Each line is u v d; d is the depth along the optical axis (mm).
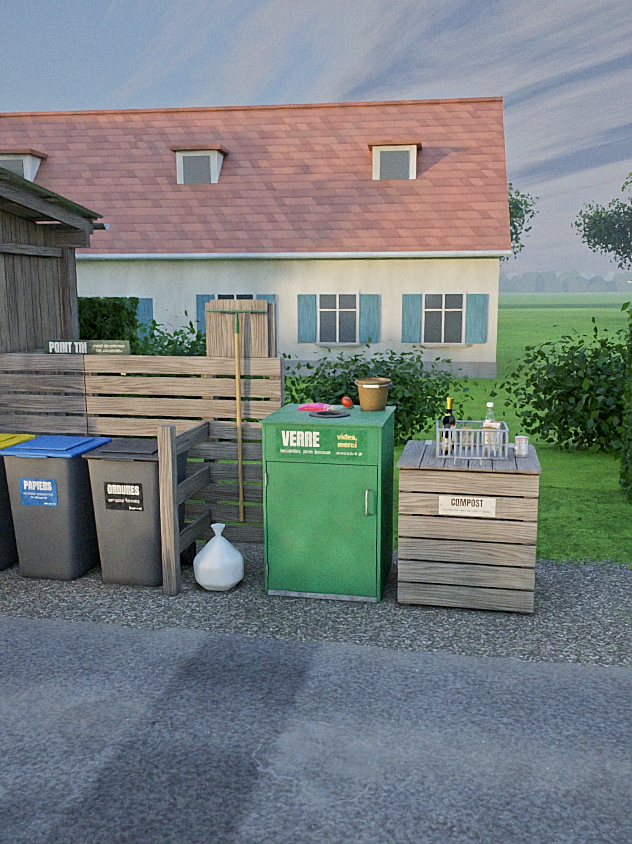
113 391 5237
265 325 4956
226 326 5008
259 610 4376
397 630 4116
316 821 2652
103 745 3096
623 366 9575
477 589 4324
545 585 4736
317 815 2681
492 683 3566
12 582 4816
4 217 6492
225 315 4998
